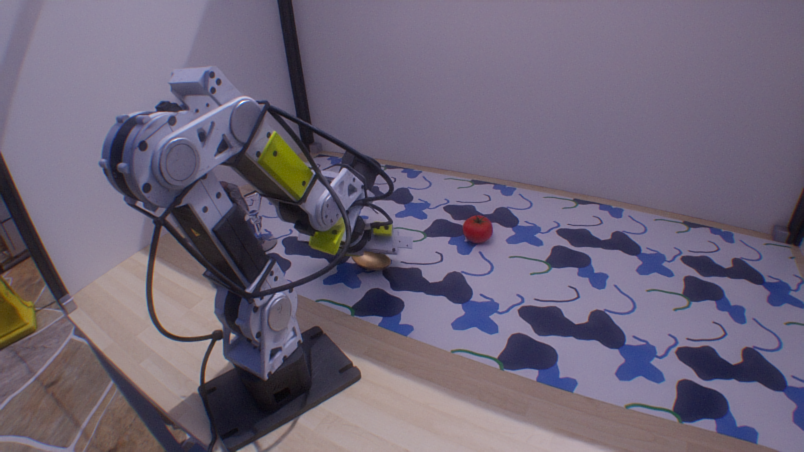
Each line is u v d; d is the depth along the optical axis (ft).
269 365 1.654
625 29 2.454
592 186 3.118
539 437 1.574
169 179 1.115
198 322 2.347
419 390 1.852
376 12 3.354
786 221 2.362
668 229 2.671
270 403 1.747
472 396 1.793
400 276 2.559
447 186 3.489
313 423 1.743
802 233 2.254
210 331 2.278
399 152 3.944
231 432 1.691
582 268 2.442
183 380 1.977
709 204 2.656
